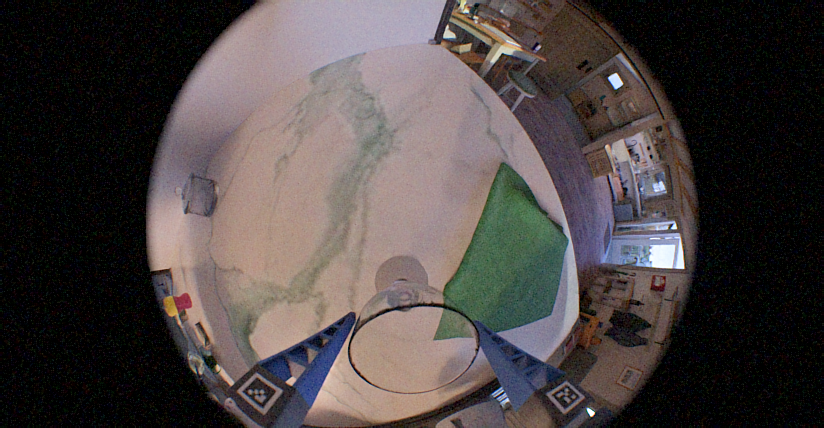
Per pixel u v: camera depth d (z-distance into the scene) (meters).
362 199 0.226
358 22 0.130
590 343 0.759
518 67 1.537
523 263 0.271
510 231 0.268
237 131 0.162
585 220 1.501
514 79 0.764
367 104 0.234
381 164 0.234
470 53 0.744
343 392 0.184
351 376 0.195
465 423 0.142
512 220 0.270
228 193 0.162
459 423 0.153
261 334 0.159
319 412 0.149
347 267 0.216
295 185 0.204
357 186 0.225
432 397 0.221
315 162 0.213
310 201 0.209
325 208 0.214
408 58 0.258
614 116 1.035
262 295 0.175
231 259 0.159
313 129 0.213
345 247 0.217
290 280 0.193
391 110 0.241
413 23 0.184
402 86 0.249
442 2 0.112
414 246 0.236
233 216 0.167
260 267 0.180
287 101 0.198
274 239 0.191
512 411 0.568
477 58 0.750
